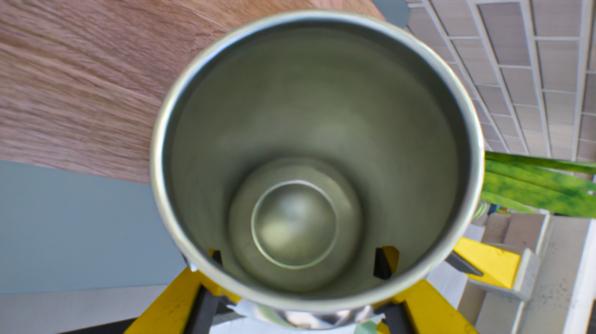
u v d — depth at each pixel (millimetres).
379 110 96
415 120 84
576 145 892
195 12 268
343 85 95
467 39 565
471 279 155
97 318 831
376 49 70
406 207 101
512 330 139
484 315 152
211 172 112
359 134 116
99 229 266
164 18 253
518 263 141
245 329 388
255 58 81
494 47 558
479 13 482
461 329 68
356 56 81
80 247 259
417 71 63
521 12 446
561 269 141
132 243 289
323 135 133
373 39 63
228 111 96
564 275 139
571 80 572
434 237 75
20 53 200
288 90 101
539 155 1129
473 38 555
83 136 237
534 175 609
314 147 148
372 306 56
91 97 234
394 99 86
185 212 86
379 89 88
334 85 96
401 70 74
